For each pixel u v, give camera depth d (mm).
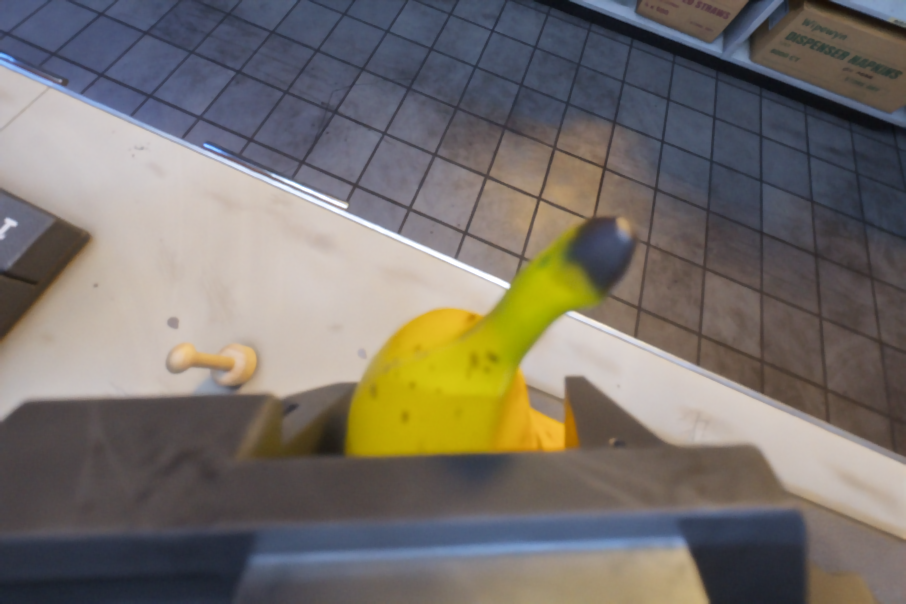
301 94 1393
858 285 1315
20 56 1330
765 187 1449
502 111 1463
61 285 323
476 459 51
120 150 380
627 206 1346
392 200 1256
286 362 318
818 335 1222
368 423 69
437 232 1227
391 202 1253
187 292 332
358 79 1451
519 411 70
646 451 52
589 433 84
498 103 1477
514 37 1640
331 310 339
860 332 1243
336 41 1519
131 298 325
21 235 296
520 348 61
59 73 1318
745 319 1218
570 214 1308
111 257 337
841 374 1177
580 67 1608
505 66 1563
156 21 1461
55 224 304
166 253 344
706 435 330
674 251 1292
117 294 325
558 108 1500
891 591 272
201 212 363
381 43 1541
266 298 337
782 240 1358
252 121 1323
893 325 1266
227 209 367
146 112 1292
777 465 326
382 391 70
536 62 1592
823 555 277
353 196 1247
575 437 85
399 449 65
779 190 1451
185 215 360
